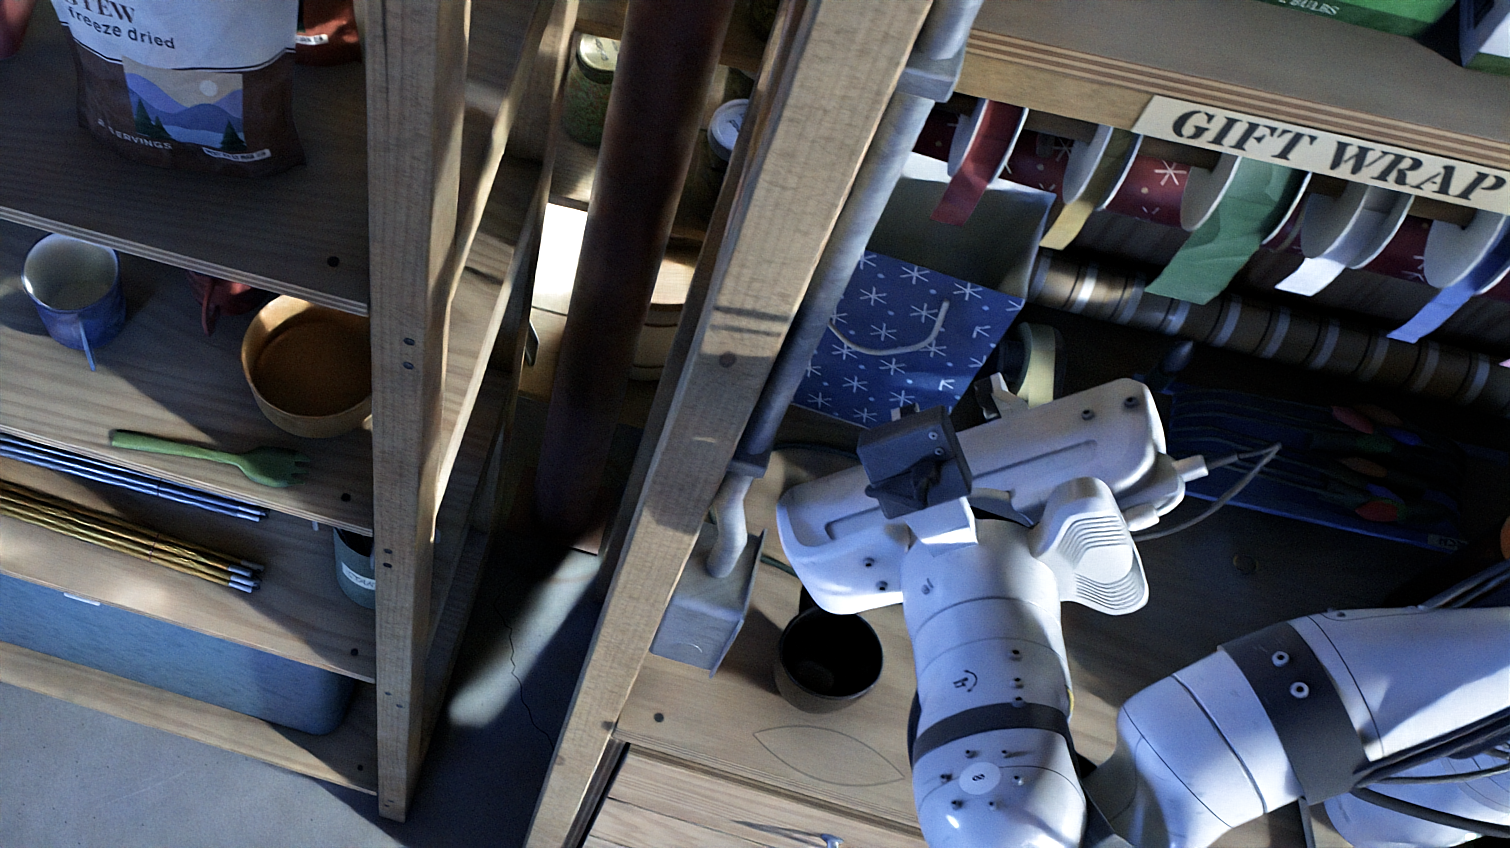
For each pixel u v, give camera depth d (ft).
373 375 3.565
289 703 6.545
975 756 2.363
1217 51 2.823
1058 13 2.864
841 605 2.972
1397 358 4.470
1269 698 2.224
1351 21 2.828
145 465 4.423
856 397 4.473
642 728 4.277
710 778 4.432
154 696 6.953
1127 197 4.158
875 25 1.882
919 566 2.720
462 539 5.782
